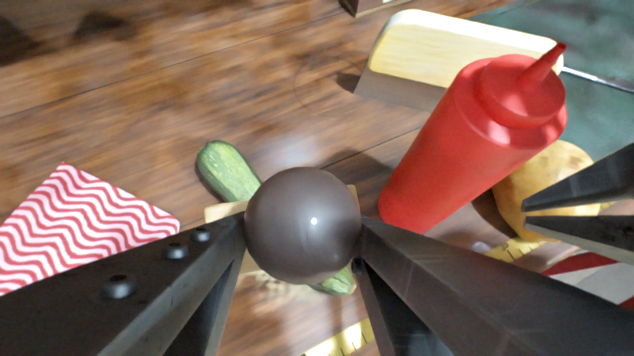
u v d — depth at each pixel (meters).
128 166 0.304
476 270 0.055
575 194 0.061
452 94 0.157
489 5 0.417
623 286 1.178
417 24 0.252
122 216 0.282
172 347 0.067
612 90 0.368
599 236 0.057
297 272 0.072
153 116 0.327
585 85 0.369
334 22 0.392
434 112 0.180
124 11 0.383
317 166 0.313
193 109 0.332
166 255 0.057
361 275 0.090
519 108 0.140
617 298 1.160
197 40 0.370
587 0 0.429
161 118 0.326
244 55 0.364
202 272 0.061
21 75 0.340
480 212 0.301
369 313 0.084
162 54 0.360
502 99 0.141
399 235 0.076
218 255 0.071
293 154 0.317
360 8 0.385
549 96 0.143
